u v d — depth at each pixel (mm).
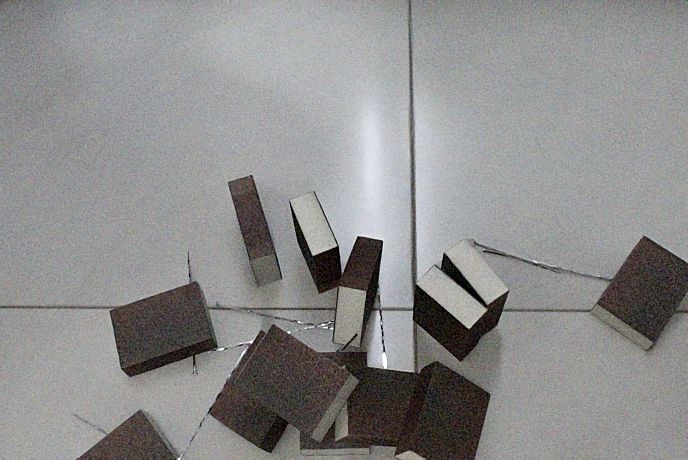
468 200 997
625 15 1108
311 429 792
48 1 1163
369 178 1016
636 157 1013
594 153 1018
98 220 1007
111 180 1031
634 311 895
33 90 1097
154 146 1050
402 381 860
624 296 902
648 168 1005
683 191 990
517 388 895
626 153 1016
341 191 1010
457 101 1060
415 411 830
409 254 970
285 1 1144
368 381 843
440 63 1087
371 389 841
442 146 1032
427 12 1125
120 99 1084
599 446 865
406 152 1030
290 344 834
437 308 847
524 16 1115
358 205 1001
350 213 997
